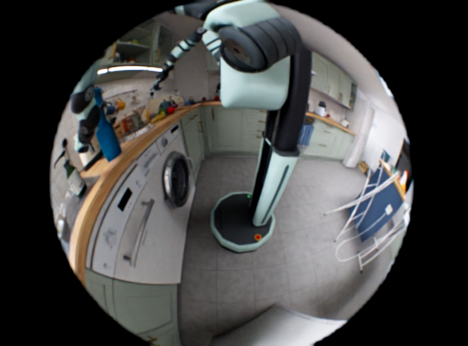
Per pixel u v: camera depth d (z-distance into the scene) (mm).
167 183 630
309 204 1173
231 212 867
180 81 1305
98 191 147
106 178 180
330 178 1524
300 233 925
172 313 278
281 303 458
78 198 108
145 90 736
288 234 935
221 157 1880
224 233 741
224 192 1333
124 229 250
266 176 489
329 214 1034
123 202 265
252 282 642
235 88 192
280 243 878
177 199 754
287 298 483
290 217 1070
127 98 532
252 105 240
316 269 618
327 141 1541
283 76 162
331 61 566
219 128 1490
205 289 591
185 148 982
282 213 1113
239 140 1631
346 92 881
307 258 725
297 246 833
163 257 455
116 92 364
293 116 273
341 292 287
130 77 422
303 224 994
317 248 773
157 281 325
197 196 1285
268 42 52
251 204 807
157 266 377
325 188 1356
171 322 203
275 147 379
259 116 1360
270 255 806
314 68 807
